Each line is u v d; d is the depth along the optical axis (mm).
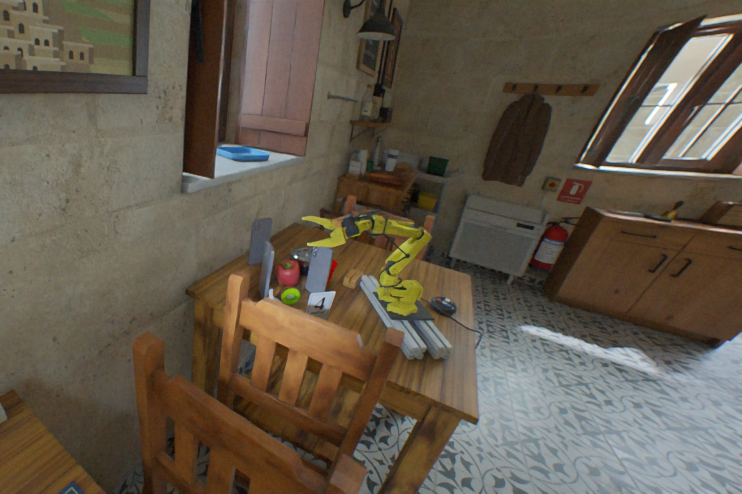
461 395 670
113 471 1010
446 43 2704
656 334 2201
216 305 970
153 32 686
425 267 1271
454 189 2990
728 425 1564
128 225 795
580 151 2388
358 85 2039
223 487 524
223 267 1169
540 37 2353
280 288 1066
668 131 2262
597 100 2274
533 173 2585
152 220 859
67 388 763
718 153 2192
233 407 978
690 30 1913
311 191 1796
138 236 834
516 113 2484
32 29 476
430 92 2892
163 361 578
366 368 651
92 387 834
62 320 705
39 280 635
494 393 1597
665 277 2120
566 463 1279
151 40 689
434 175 2678
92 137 649
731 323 2048
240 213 1222
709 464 1367
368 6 1755
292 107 1411
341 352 675
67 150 610
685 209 2200
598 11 2180
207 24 805
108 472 988
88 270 731
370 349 649
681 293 2106
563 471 1248
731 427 1556
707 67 2147
